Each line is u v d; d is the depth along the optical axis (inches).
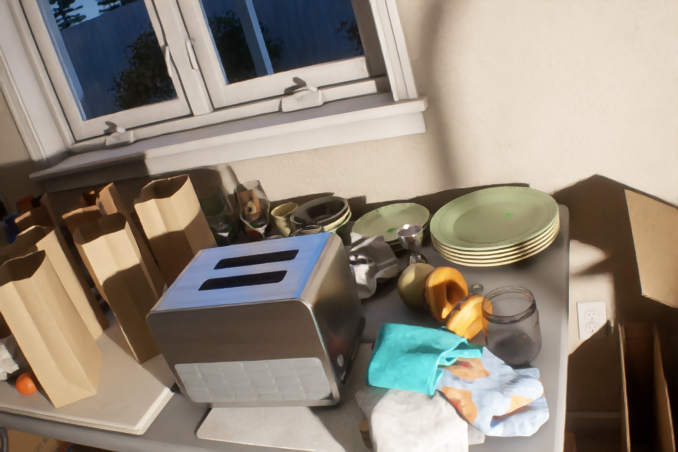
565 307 37.56
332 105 56.09
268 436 34.39
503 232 44.94
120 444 37.94
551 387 31.64
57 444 84.54
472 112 49.72
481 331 37.87
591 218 50.51
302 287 32.42
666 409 42.57
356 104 53.88
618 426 59.92
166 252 46.99
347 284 37.73
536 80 46.50
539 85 46.61
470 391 29.54
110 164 64.80
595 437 61.13
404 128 52.06
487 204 49.89
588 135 47.13
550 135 48.29
